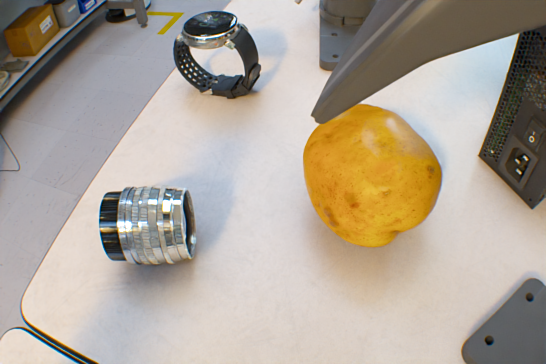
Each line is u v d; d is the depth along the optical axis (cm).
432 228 24.6
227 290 22.5
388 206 19.3
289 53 39.5
